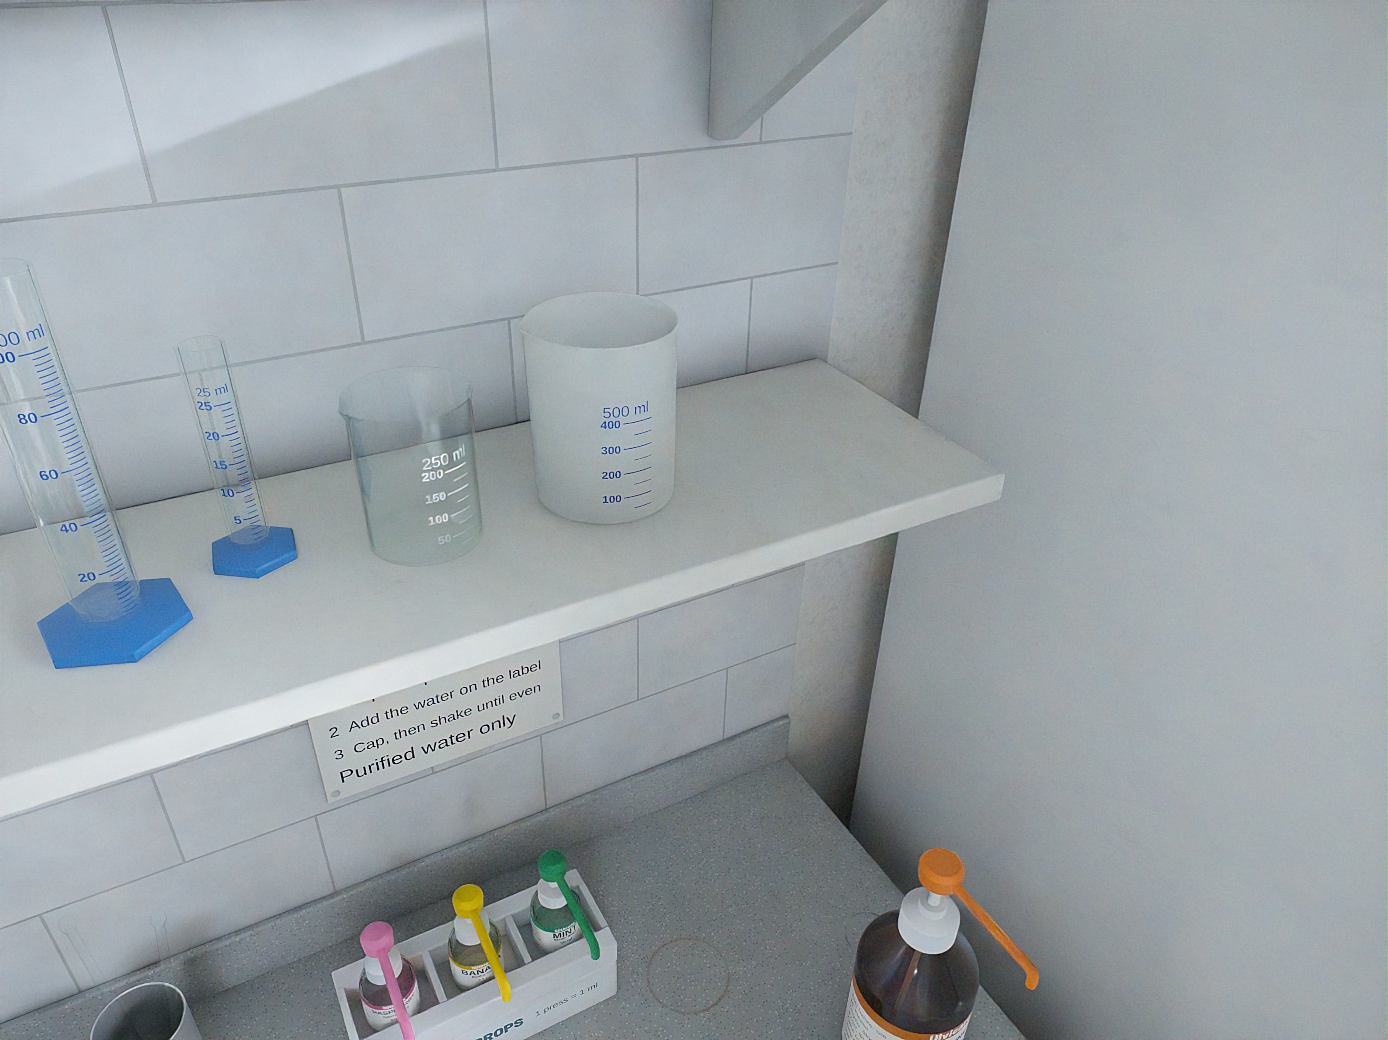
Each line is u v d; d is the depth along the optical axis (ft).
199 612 1.755
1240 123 1.856
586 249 2.268
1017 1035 2.760
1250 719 2.152
